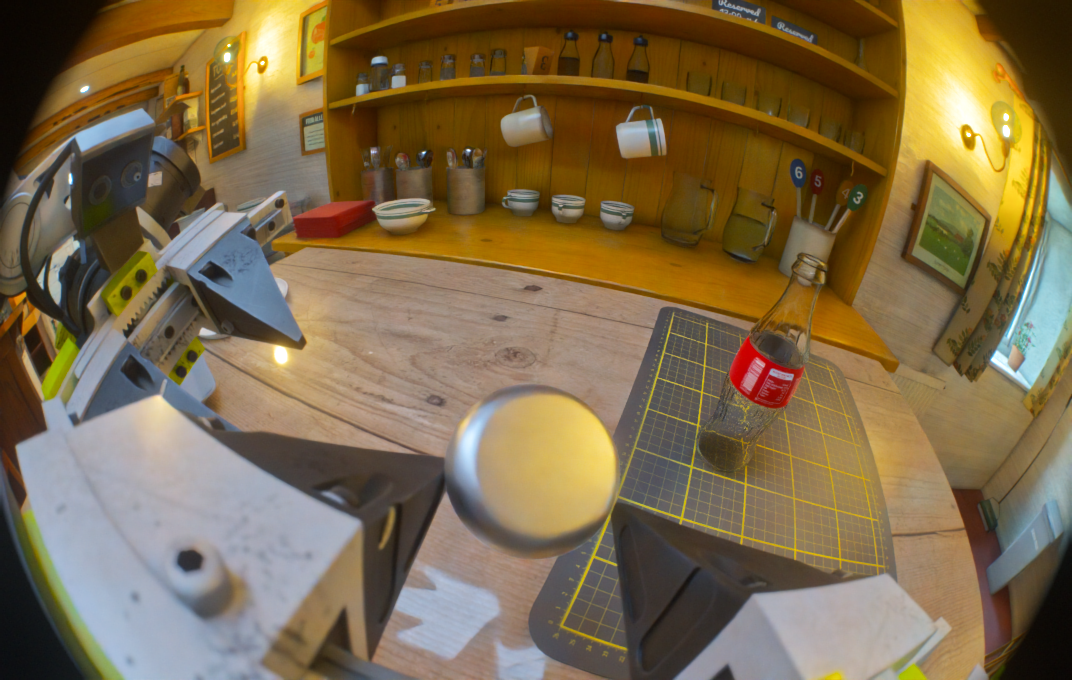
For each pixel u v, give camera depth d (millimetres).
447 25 600
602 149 813
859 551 164
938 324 680
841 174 615
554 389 91
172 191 111
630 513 83
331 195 853
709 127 693
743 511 212
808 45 345
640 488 232
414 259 565
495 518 65
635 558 71
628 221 797
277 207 141
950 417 802
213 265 94
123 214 59
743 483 233
